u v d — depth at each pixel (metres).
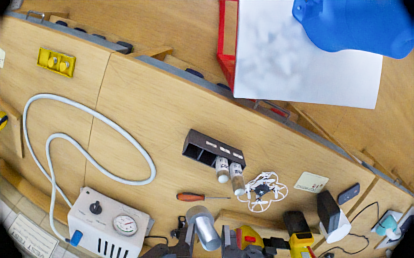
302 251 0.539
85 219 0.439
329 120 1.422
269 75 0.411
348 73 0.403
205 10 1.163
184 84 0.447
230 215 0.558
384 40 0.171
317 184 0.549
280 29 0.376
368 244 0.765
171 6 1.151
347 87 0.416
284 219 0.565
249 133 0.488
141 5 1.141
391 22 0.133
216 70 1.302
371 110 1.388
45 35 0.389
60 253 0.441
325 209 0.501
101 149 0.507
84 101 0.459
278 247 0.525
